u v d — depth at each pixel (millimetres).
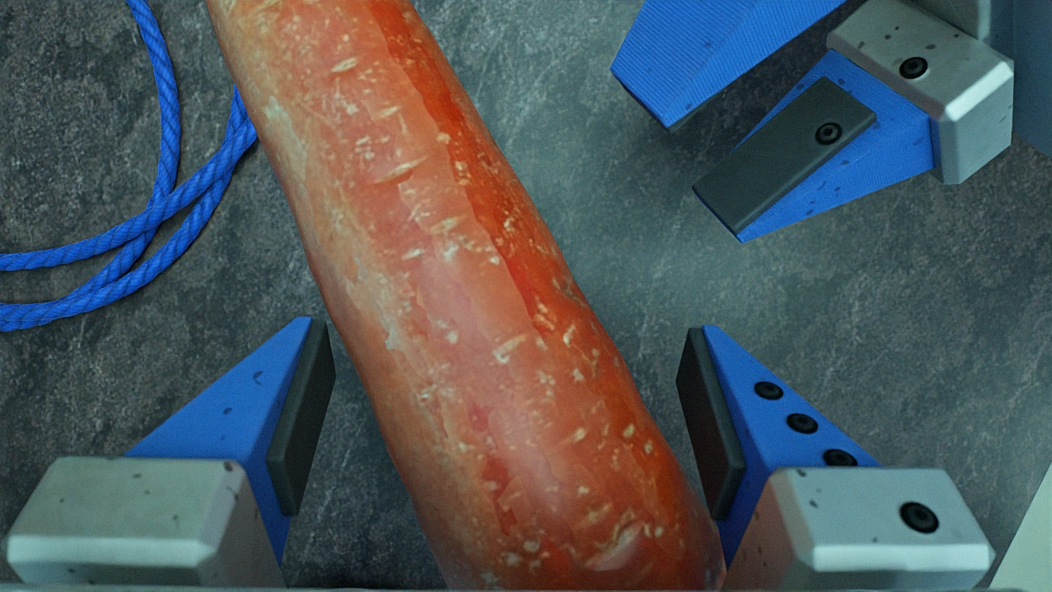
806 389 229
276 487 80
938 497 67
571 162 223
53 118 229
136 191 231
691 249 225
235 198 230
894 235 222
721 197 102
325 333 95
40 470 244
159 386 238
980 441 228
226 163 217
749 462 78
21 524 61
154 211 218
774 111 105
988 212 219
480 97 222
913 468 71
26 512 62
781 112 102
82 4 224
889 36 98
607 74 220
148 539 60
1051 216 219
